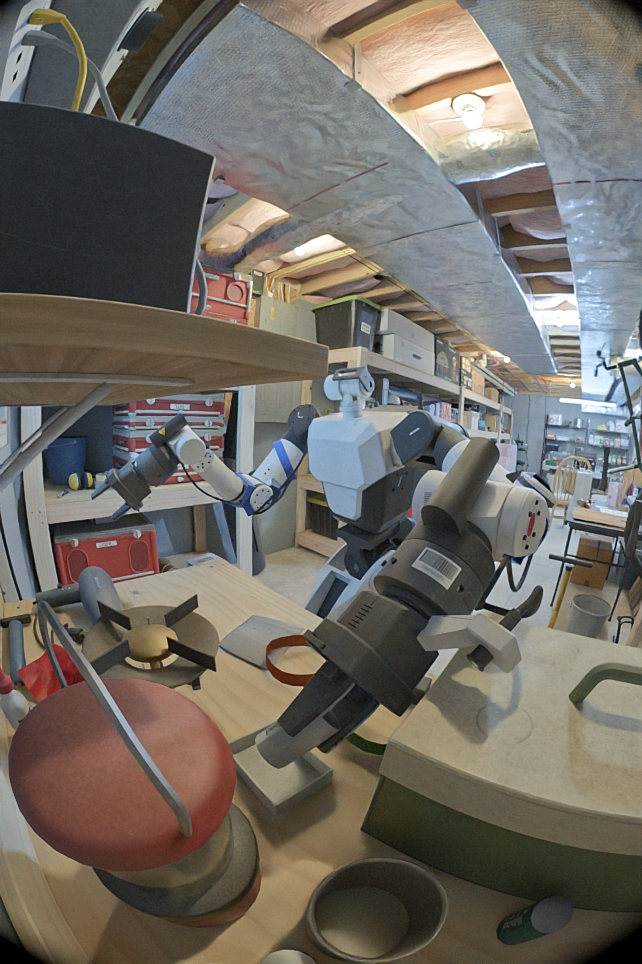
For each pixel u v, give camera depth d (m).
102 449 1.845
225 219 1.577
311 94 0.542
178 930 0.062
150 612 0.373
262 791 0.208
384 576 0.256
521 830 0.096
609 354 2.438
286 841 0.171
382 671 0.206
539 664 0.213
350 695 0.229
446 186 0.918
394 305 3.094
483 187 1.139
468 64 0.452
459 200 0.985
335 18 0.329
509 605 2.063
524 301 1.847
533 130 0.533
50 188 0.067
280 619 0.559
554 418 6.536
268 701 0.360
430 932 0.052
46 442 0.135
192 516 2.382
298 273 2.619
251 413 1.866
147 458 0.702
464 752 0.142
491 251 1.337
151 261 0.107
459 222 1.145
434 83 0.616
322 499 3.117
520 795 0.102
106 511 1.380
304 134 0.723
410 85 0.630
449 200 1.002
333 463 0.836
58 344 0.082
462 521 0.250
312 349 0.161
